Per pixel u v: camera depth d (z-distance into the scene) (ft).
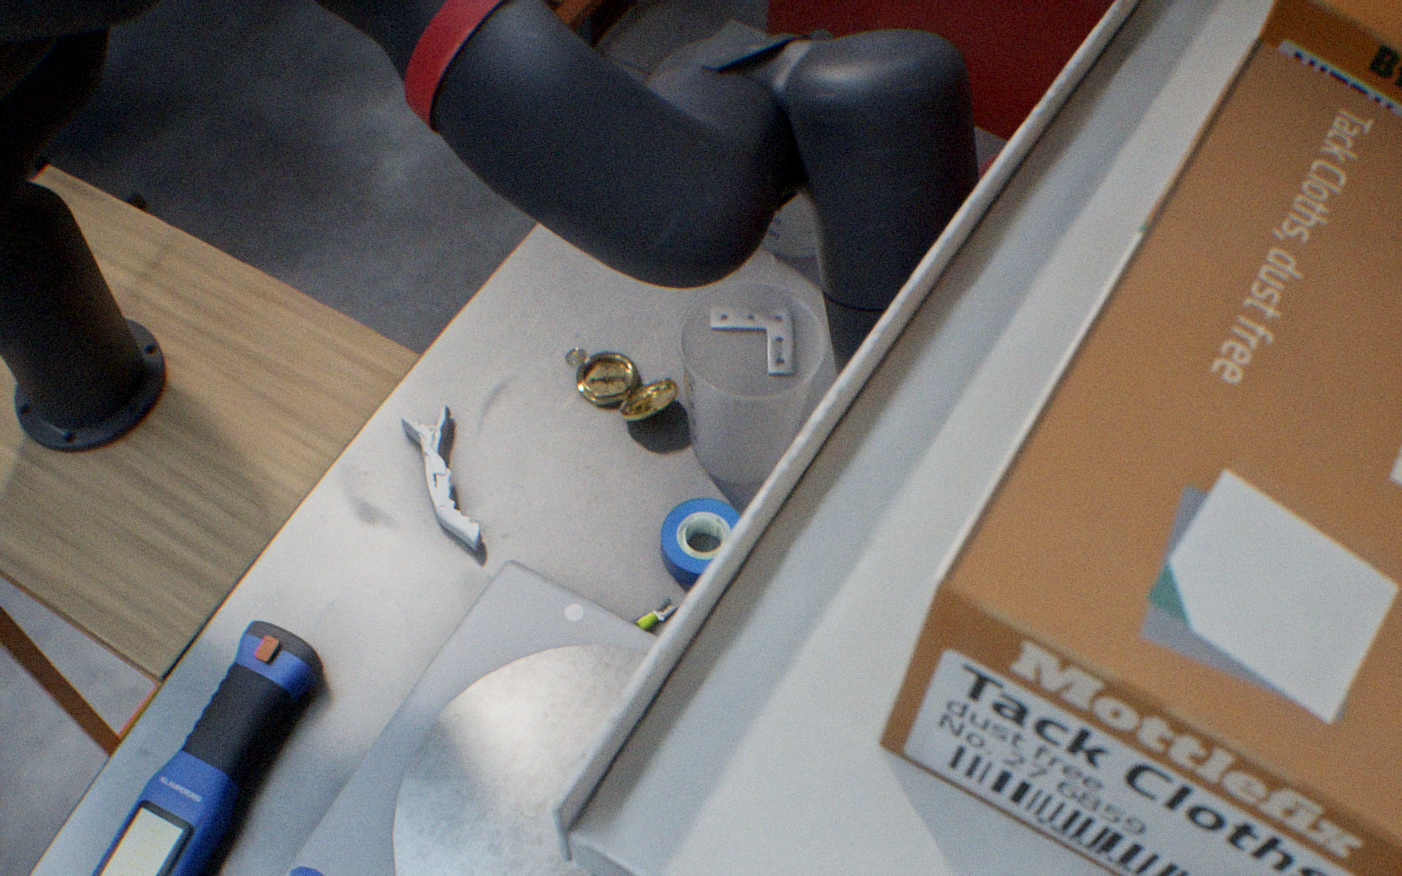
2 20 1.477
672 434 3.065
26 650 4.444
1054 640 0.842
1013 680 0.902
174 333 3.240
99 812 2.691
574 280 3.175
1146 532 0.872
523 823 2.554
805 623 1.127
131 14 1.451
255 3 7.289
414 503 2.959
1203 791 0.899
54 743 5.823
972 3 3.239
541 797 2.572
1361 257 0.971
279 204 6.811
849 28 6.767
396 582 2.898
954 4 3.269
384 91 7.113
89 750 5.829
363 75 7.143
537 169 1.571
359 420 3.202
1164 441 0.895
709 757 1.085
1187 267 0.946
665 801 1.072
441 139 7.025
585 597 2.925
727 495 3.029
